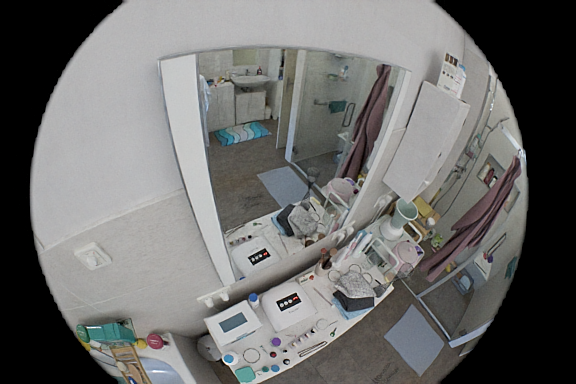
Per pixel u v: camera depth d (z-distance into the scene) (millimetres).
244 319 711
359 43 326
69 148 175
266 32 240
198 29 191
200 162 299
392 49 375
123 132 228
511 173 535
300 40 274
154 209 338
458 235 1051
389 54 383
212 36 208
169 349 747
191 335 1077
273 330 778
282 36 256
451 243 1054
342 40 306
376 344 1272
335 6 241
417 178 704
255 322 707
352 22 280
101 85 162
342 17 265
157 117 248
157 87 219
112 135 219
